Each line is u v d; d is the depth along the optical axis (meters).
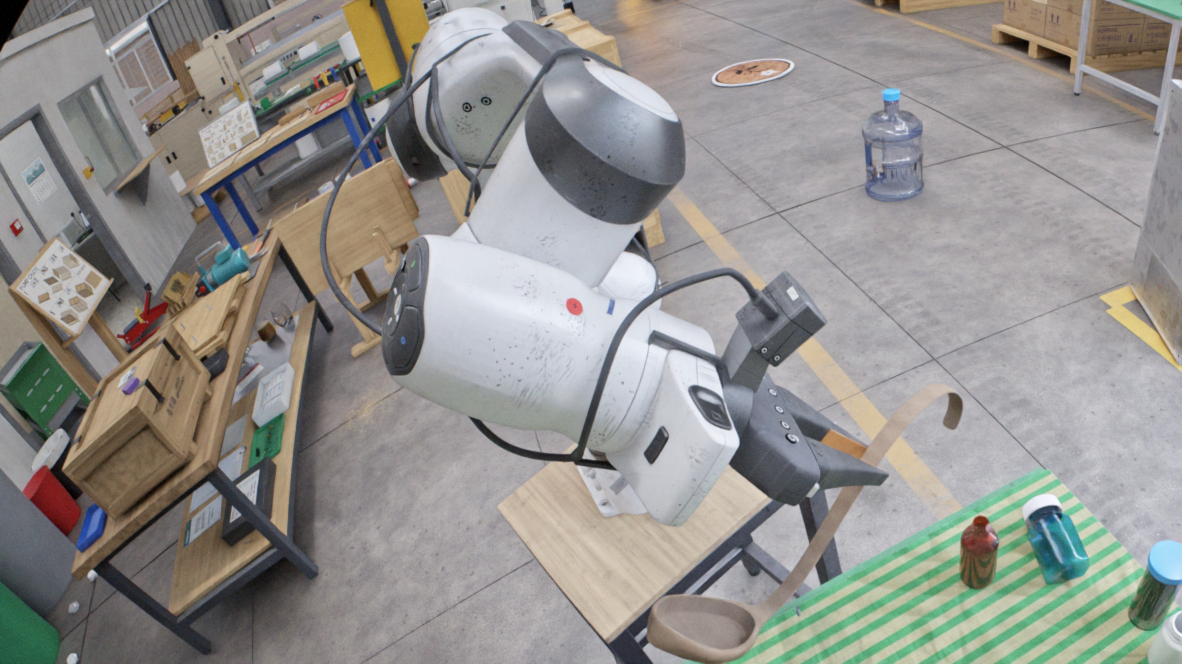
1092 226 2.808
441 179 1.922
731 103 3.728
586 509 1.052
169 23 6.982
